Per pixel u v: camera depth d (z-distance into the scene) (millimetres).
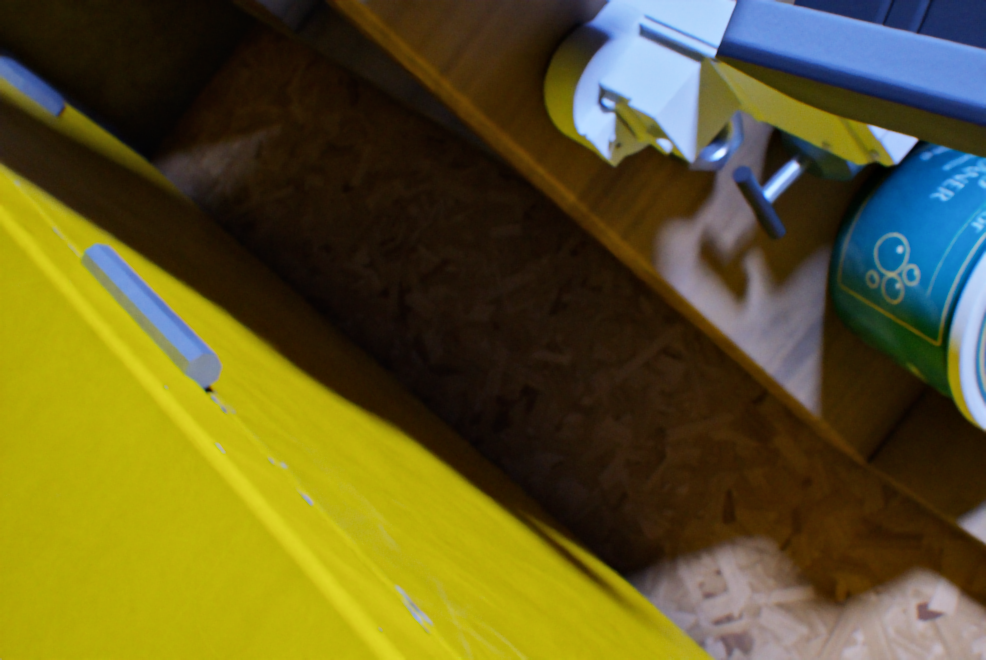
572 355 1103
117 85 1521
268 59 1518
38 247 533
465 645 415
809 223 794
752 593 930
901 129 177
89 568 430
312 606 373
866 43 160
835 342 838
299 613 375
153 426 443
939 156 791
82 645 416
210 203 1460
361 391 875
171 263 789
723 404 1007
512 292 1169
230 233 1419
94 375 472
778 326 811
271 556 390
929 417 879
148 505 428
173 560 411
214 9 1541
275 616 379
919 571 875
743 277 784
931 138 175
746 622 923
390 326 1231
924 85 155
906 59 157
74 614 424
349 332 1257
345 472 548
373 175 1336
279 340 814
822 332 830
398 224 1285
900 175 791
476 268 1205
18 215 567
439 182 1279
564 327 1121
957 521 841
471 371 1155
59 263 530
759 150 757
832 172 736
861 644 875
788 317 812
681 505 989
